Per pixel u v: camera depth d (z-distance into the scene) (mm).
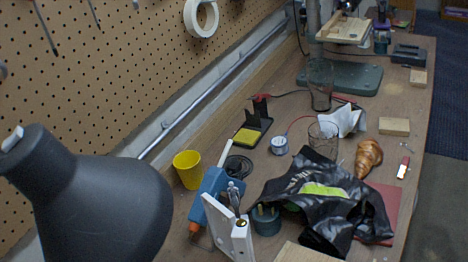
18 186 257
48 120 570
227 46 1013
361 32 1029
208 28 862
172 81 840
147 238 290
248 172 918
